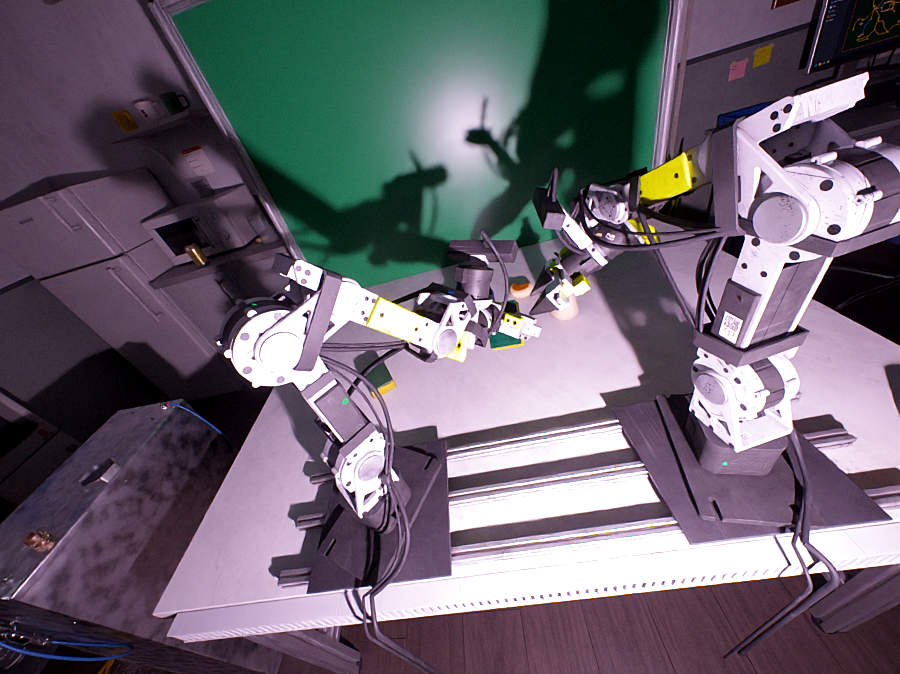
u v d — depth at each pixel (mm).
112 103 1796
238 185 2052
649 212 413
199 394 2314
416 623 1053
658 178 396
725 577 428
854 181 243
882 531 405
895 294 1553
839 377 564
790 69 1730
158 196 1995
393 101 1000
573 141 1076
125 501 741
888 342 590
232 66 941
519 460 598
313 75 958
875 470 451
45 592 598
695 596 935
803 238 274
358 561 500
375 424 759
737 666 819
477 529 525
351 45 921
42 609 592
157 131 1822
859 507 406
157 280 1786
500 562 482
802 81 1761
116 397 2133
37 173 1981
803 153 287
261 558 580
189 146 1922
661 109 1007
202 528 661
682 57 1688
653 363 688
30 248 1662
